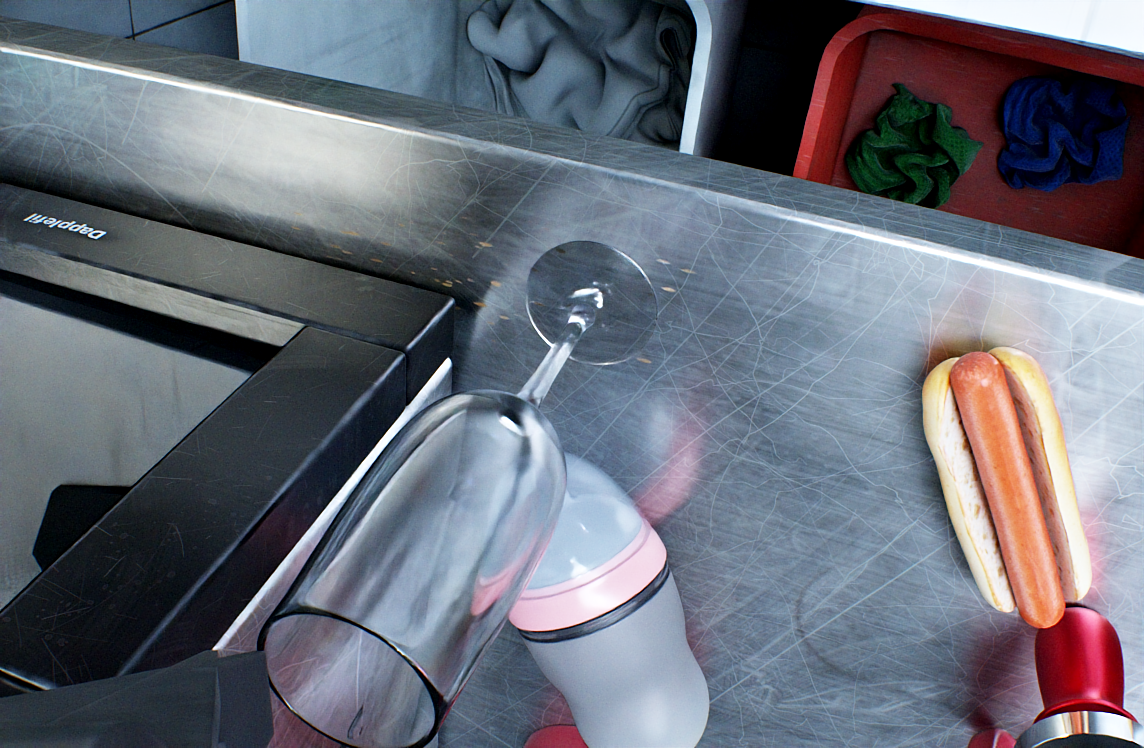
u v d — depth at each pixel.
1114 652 0.403
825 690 0.501
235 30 1.188
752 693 0.518
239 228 0.464
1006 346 0.380
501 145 0.405
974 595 0.444
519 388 0.462
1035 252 0.375
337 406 0.355
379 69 1.157
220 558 0.289
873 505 0.436
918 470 0.420
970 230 0.385
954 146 1.149
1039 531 0.380
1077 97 1.105
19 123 0.472
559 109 1.276
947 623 0.456
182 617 0.273
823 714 0.510
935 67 1.170
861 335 0.397
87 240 0.435
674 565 0.488
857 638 0.477
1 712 0.081
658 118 1.238
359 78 1.120
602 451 0.466
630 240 0.406
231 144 0.441
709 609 0.496
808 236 0.382
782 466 0.440
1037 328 0.373
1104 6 0.358
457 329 0.455
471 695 0.589
